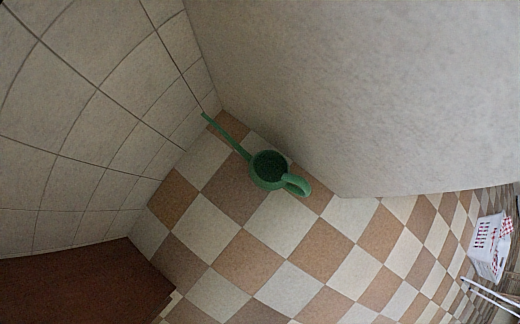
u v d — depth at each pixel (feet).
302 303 1.779
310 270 1.869
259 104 1.406
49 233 0.643
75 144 0.700
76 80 0.507
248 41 0.795
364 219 1.982
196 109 1.741
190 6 0.726
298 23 0.527
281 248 1.922
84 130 0.724
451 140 0.413
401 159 0.741
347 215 1.994
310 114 1.045
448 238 1.881
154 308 1.216
